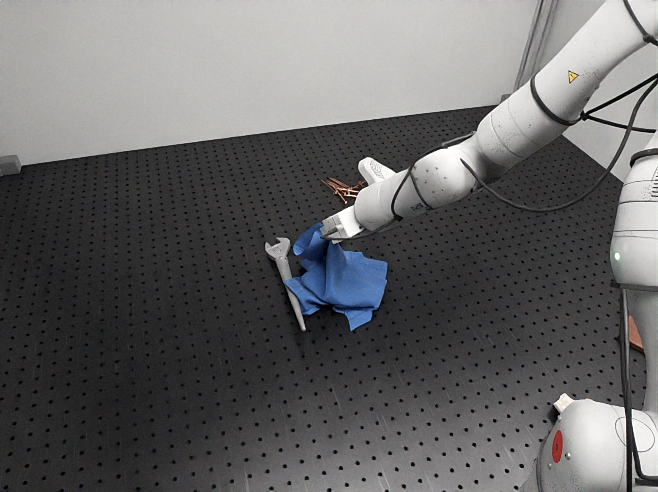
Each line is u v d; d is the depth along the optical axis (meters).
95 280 0.969
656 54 1.127
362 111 1.473
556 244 1.093
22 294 0.936
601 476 0.393
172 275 0.986
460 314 0.933
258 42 1.249
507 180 1.277
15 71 1.118
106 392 0.787
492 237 1.104
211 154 1.327
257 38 1.242
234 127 1.381
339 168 1.294
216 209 1.149
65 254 1.023
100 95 1.213
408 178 0.676
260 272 1.001
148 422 0.751
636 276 0.412
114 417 0.755
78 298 0.933
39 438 0.724
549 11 1.403
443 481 0.698
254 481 0.691
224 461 0.711
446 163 0.614
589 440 0.402
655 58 1.132
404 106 1.506
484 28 1.415
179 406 0.774
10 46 1.082
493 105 1.603
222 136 1.387
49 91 1.170
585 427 0.410
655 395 0.432
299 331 0.892
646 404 0.449
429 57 1.423
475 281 1.002
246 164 1.295
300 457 0.719
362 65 1.377
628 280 0.421
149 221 1.110
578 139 1.413
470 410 0.784
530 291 0.983
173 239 1.067
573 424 0.422
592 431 0.405
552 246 1.088
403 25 1.336
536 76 0.530
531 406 0.791
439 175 0.619
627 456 0.372
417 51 1.399
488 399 0.799
